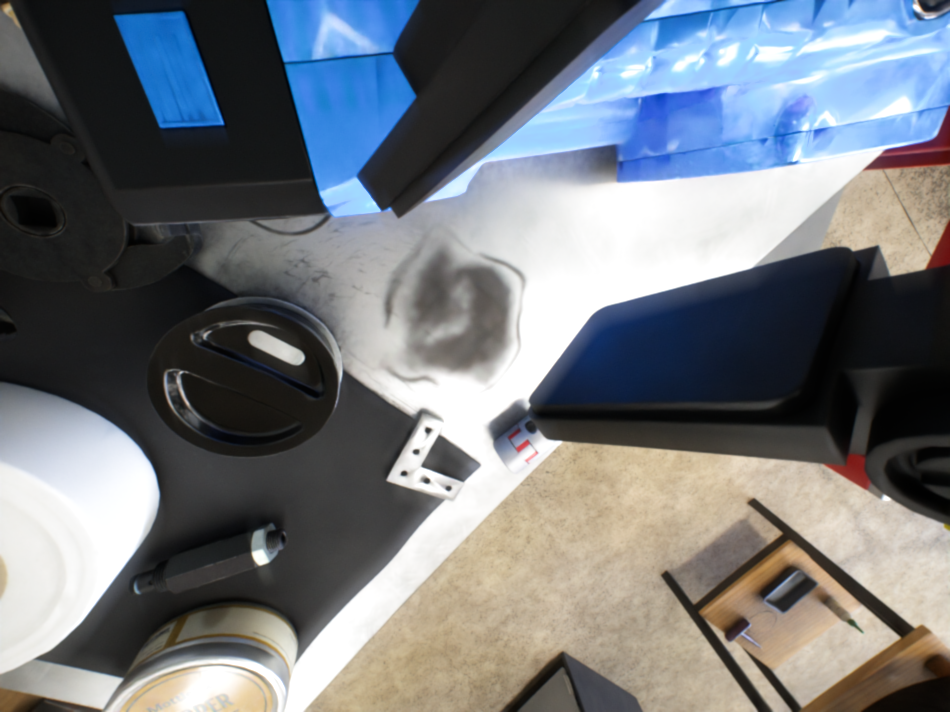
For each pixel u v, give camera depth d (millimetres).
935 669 1235
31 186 221
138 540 287
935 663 1240
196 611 333
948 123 453
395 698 1704
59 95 138
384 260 274
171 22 127
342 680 1618
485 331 305
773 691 2125
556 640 1769
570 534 1586
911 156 858
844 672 2155
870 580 1949
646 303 76
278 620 348
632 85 141
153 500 291
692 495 1620
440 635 1640
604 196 286
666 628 1859
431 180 51
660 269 313
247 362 237
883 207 1316
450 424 329
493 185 270
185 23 127
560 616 1727
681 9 130
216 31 128
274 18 125
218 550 306
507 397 330
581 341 79
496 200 274
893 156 884
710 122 184
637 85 142
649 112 212
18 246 227
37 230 227
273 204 150
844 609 1611
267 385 241
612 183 284
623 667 1898
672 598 1802
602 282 309
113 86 135
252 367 237
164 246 242
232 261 260
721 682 2042
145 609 333
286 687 333
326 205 146
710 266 320
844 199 1285
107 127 139
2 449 225
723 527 1705
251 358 240
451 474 343
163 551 318
